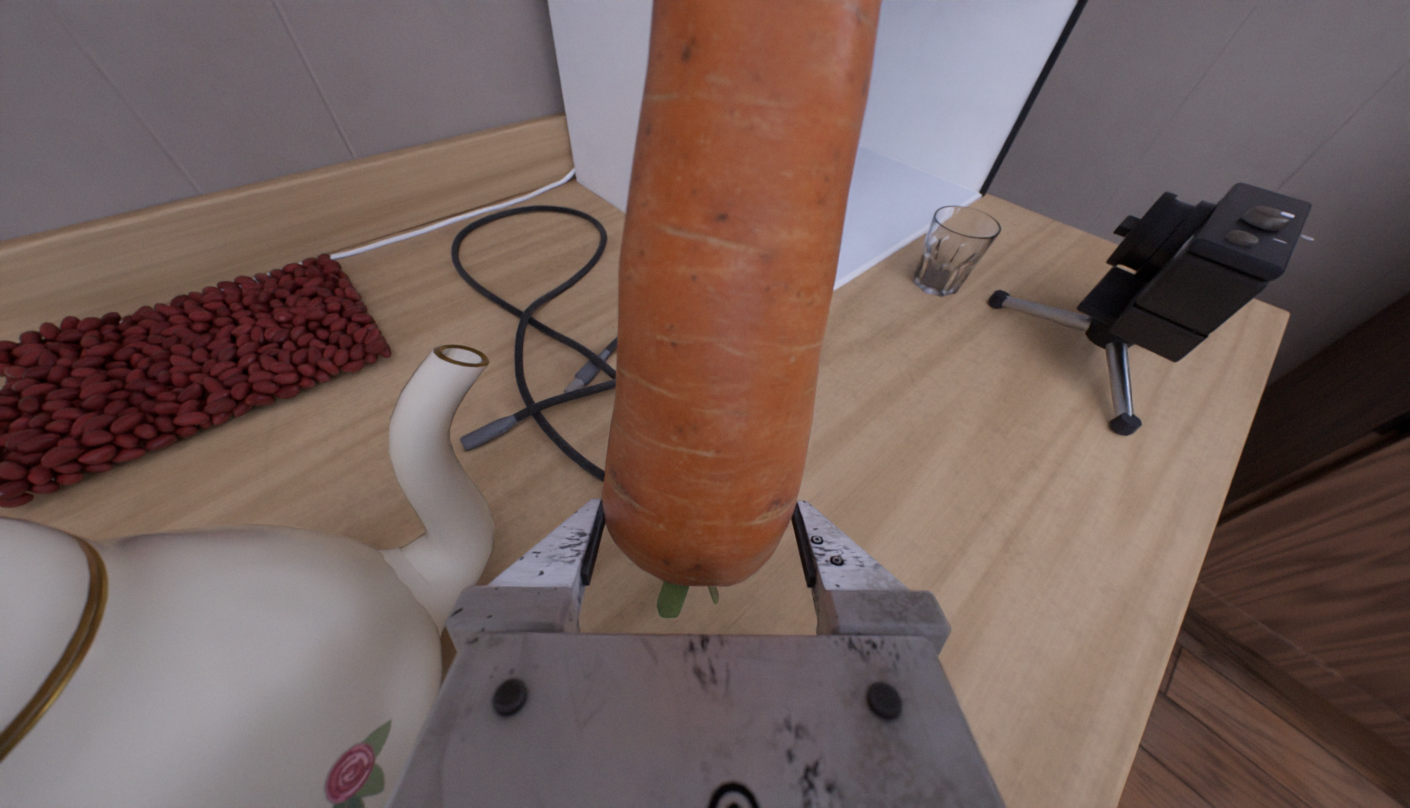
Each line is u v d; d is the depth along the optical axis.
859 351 0.336
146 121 0.291
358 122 0.361
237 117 0.316
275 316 0.302
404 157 0.380
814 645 0.094
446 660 0.197
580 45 0.374
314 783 0.114
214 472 0.250
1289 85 0.729
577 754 0.077
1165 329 0.262
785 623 0.213
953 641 0.211
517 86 0.421
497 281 0.371
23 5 0.242
